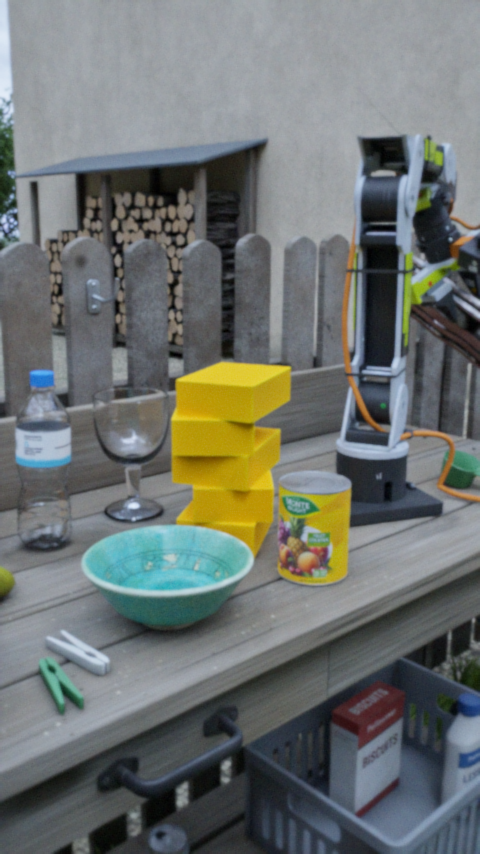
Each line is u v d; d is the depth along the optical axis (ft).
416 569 2.912
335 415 4.821
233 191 23.726
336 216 20.984
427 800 4.475
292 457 4.313
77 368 4.001
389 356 3.532
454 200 4.079
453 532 3.268
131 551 2.666
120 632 2.442
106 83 27.579
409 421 5.971
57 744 1.919
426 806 4.428
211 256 4.438
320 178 21.186
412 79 18.677
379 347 3.539
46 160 31.271
